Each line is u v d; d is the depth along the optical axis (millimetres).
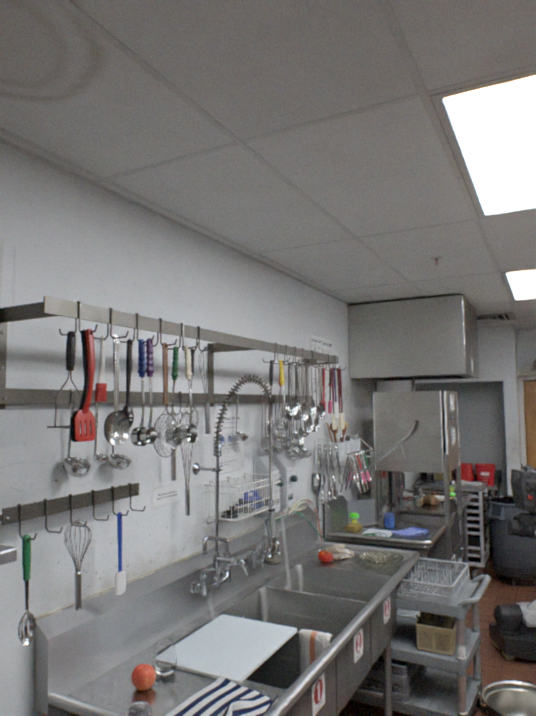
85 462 1978
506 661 3854
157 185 2181
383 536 4010
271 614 2900
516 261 3425
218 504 2600
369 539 3874
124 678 1941
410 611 4024
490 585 5493
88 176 2081
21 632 1634
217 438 2628
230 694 1824
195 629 2383
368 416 5209
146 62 1388
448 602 2936
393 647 3080
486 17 1232
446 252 3208
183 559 2543
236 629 2340
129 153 1897
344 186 2216
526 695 3134
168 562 2455
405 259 3358
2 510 1631
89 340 1647
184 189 2226
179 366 2604
